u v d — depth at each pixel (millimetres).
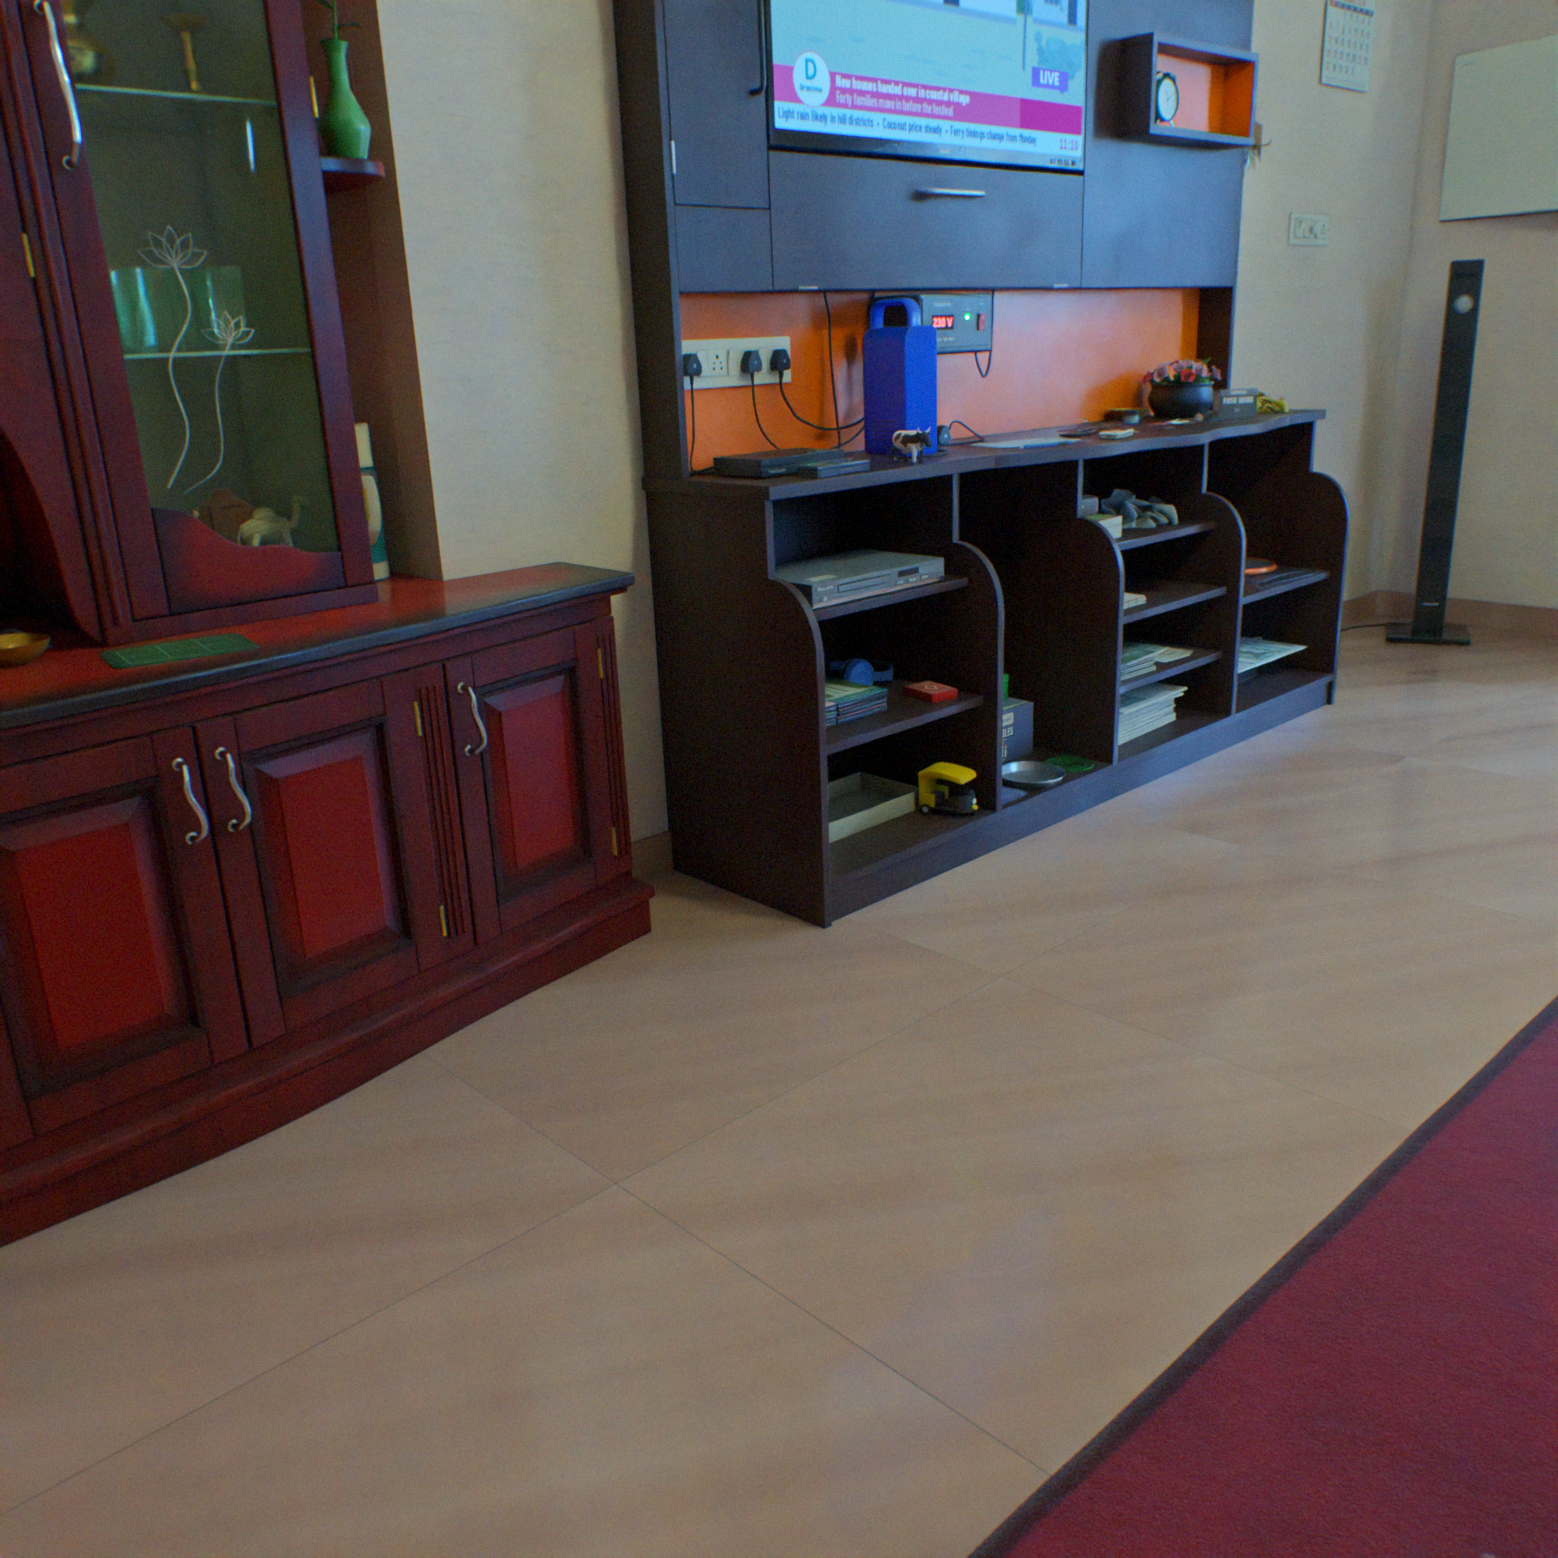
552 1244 1643
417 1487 1300
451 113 2152
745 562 2401
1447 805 2980
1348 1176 1714
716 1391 1404
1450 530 4355
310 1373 1451
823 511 2883
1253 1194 1686
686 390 2563
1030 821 2893
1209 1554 1192
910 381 2695
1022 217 2976
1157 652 3163
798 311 2716
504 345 2297
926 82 2691
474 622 2034
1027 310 3206
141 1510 1287
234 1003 1837
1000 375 3186
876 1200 1703
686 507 2482
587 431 2445
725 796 2603
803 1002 2214
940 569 2634
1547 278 4260
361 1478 1313
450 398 2248
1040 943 2392
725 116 2378
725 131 2384
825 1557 1209
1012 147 2903
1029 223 2996
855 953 2381
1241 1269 1554
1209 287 3662
